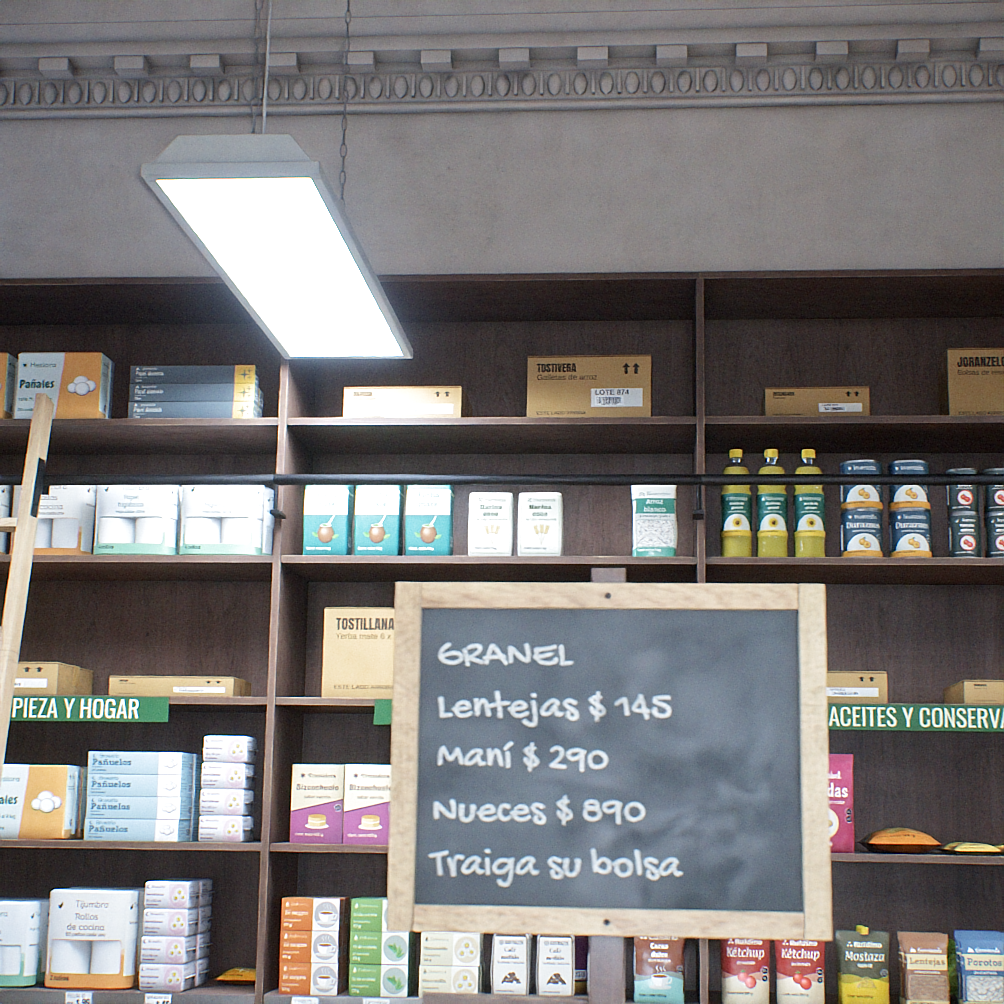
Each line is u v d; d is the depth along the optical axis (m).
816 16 4.500
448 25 4.579
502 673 2.003
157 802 4.065
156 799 4.066
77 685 4.292
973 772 4.251
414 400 4.238
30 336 4.661
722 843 1.947
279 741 4.119
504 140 4.670
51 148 4.773
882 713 3.949
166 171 2.998
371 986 3.948
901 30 4.510
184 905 4.020
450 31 4.597
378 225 4.654
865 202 4.556
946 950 3.882
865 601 4.349
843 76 4.580
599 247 4.593
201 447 4.470
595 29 4.570
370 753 4.379
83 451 4.543
